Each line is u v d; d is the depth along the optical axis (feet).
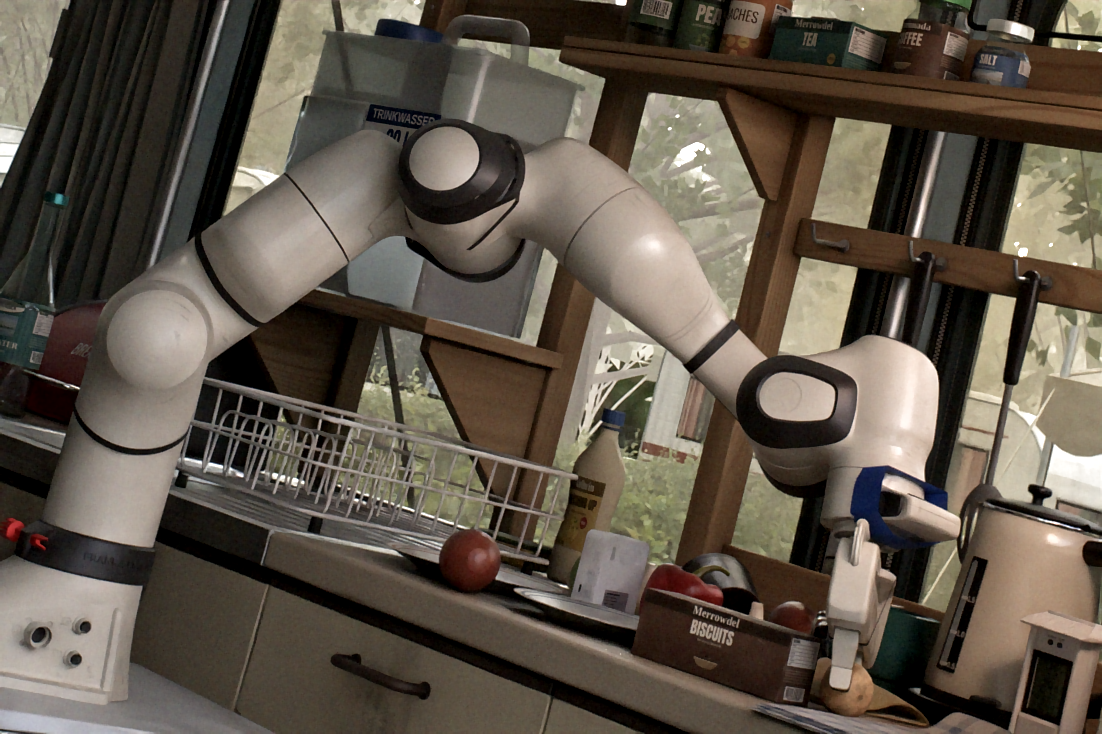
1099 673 9.403
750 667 8.162
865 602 7.957
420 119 11.619
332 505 10.622
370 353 12.733
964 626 8.855
